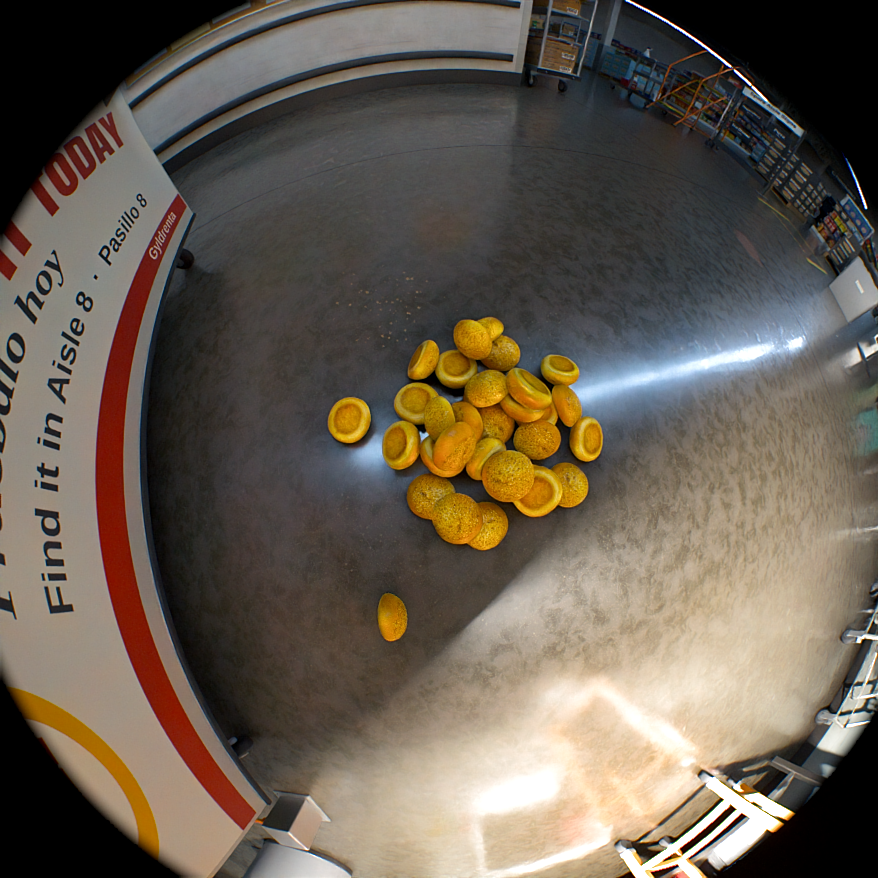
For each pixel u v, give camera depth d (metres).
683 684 0.421
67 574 0.149
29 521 0.101
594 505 0.501
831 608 0.413
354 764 0.388
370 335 0.558
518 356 0.529
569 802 0.357
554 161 0.738
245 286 0.591
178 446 0.509
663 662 0.437
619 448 0.522
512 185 0.680
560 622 0.460
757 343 0.603
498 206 0.651
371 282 0.585
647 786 0.348
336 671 0.436
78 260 0.154
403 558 0.480
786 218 1.148
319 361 0.546
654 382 0.552
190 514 0.482
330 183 0.683
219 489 0.494
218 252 0.627
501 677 0.440
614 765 0.380
